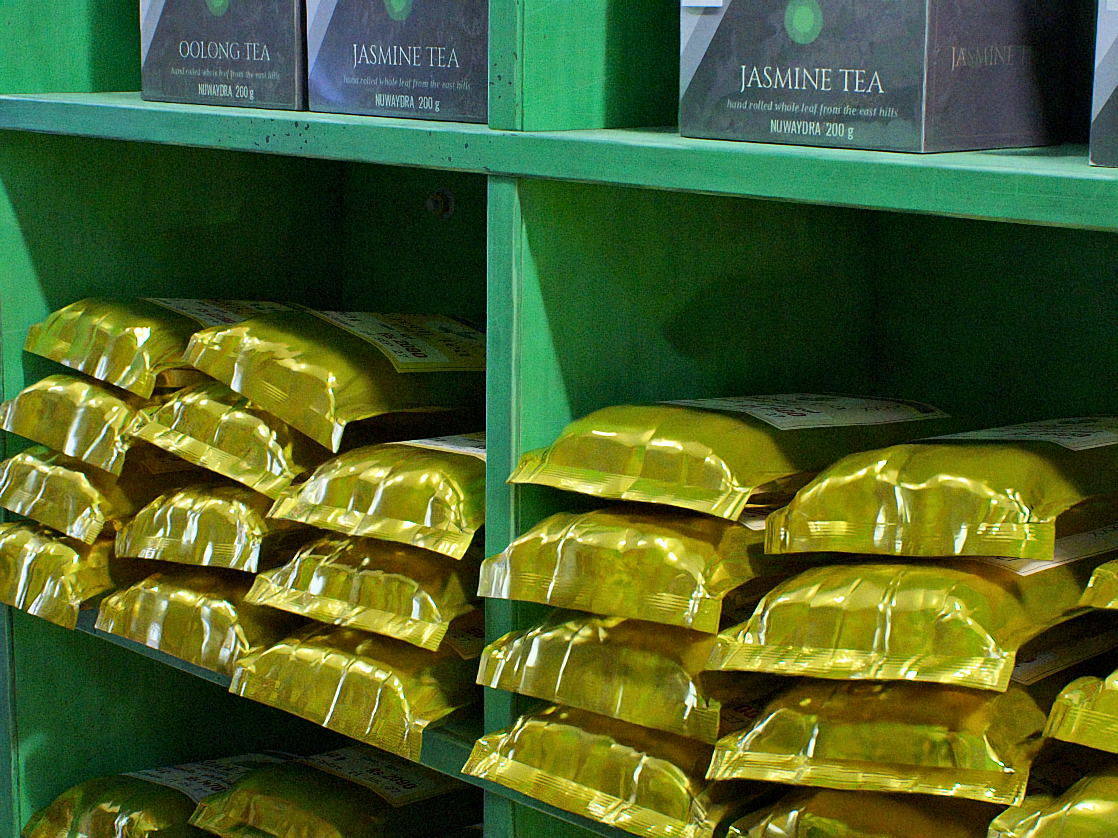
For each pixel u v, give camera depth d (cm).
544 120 91.4
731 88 85.5
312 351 106.8
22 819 130.1
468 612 98.3
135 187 129.3
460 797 120.1
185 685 137.6
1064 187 71.2
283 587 103.1
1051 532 73.8
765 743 81.2
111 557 116.8
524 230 91.5
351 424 106.0
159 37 113.4
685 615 83.1
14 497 121.1
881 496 79.8
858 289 109.2
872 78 80.4
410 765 122.0
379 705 96.9
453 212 133.0
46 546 117.5
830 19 81.5
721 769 81.8
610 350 96.5
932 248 107.4
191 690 138.0
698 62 86.6
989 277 105.2
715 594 82.6
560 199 92.8
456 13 96.7
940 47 79.1
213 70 110.4
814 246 106.1
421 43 98.7
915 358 109.1
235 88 109.2
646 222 96.9
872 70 80.3
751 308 103.2
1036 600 76.0
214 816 119.6
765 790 86.4
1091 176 70.5
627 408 91.3
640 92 95.4
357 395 105.0
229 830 118.2
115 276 129.2
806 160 78.9
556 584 88.5
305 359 106.5
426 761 99.7
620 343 96.9
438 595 97.0
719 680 85.2
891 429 92.2
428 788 119.1
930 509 78.0
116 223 128.7
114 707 133.8
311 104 105.2
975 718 75.8
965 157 78.1
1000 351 105.3
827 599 79.0
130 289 130.1
